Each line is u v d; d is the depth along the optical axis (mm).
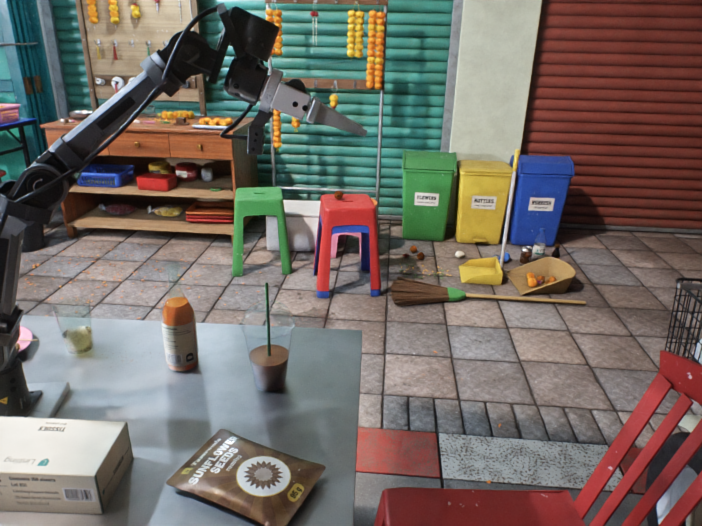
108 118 752
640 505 962
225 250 3535
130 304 2816
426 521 1074
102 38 3712
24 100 3761
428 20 3633
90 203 3928
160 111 4028
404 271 3272
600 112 3775
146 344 1115
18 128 3656
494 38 3577
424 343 2515
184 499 748
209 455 797
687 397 934
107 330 1164
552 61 3666
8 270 790
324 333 1171
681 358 951
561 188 3542
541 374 2302
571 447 1889
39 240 3459
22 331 1121
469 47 3611
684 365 945
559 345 2524
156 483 773
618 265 3436
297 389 985
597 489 1072
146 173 3685
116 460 760
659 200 3971
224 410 926
